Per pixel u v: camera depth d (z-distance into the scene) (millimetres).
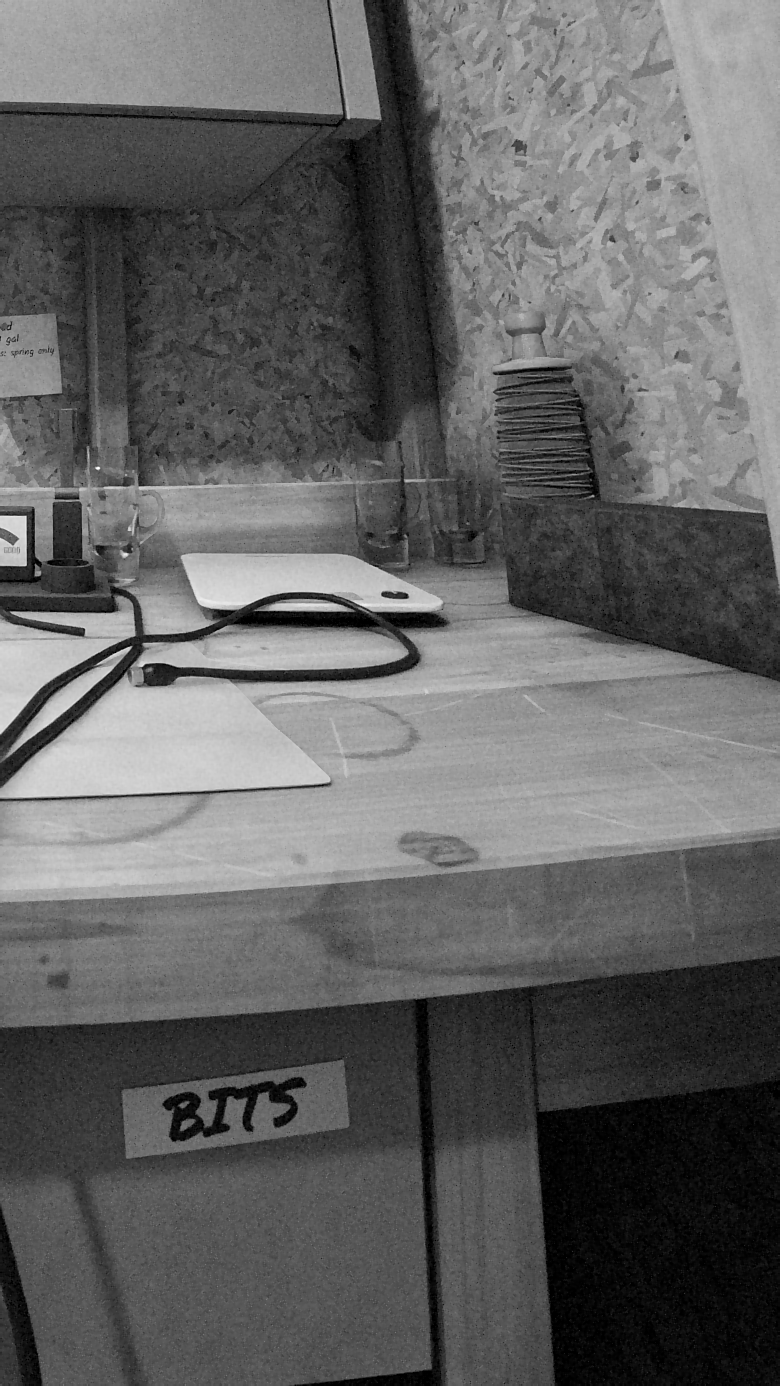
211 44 546
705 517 328
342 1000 164
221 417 781
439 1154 183
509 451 528
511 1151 182
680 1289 414
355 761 236
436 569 604
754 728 242
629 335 500
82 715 285
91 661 349
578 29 542
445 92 716
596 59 526
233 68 542
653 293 480
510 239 625
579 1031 194
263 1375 169
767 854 175
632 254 497
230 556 617
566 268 560
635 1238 448
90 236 756
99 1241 174
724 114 139
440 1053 188
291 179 841
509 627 402
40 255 808
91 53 539
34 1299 171
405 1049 187
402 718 272
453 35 699
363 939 167
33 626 438
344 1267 175
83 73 535
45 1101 181
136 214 823
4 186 693
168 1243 175
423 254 760
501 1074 186
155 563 665
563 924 169
